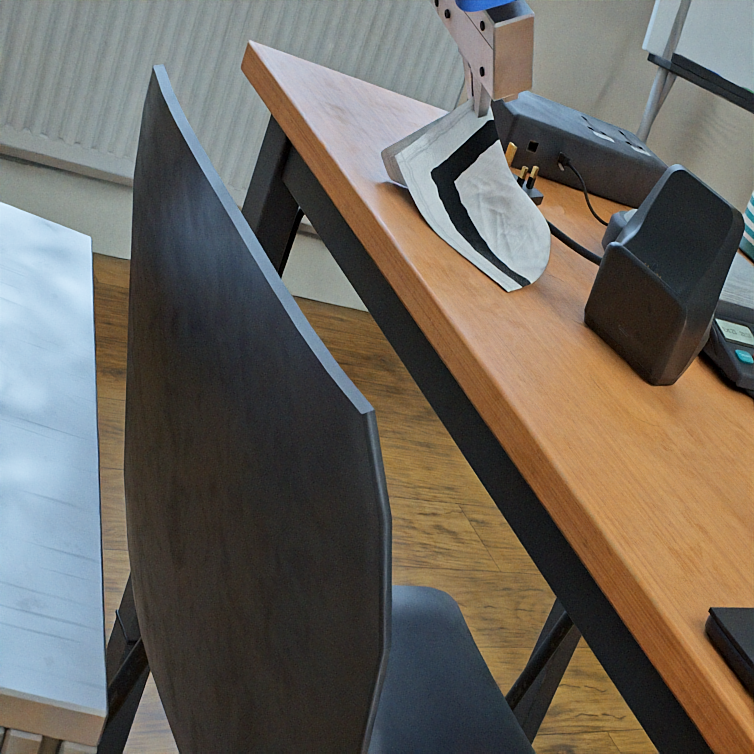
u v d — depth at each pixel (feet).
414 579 7.024
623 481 2.718
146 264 2.674
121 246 8.179
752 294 3.799
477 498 8.103
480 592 7.257
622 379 3.195
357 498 1.869
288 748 2.198
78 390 2.285
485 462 2.985
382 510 1.831
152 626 2.891
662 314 3.206
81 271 2.624
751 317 3.758
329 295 9.236
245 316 2.162
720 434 3.238
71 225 7.931
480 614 7.080
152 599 2.861
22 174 7.613
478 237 3.408
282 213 3.944
